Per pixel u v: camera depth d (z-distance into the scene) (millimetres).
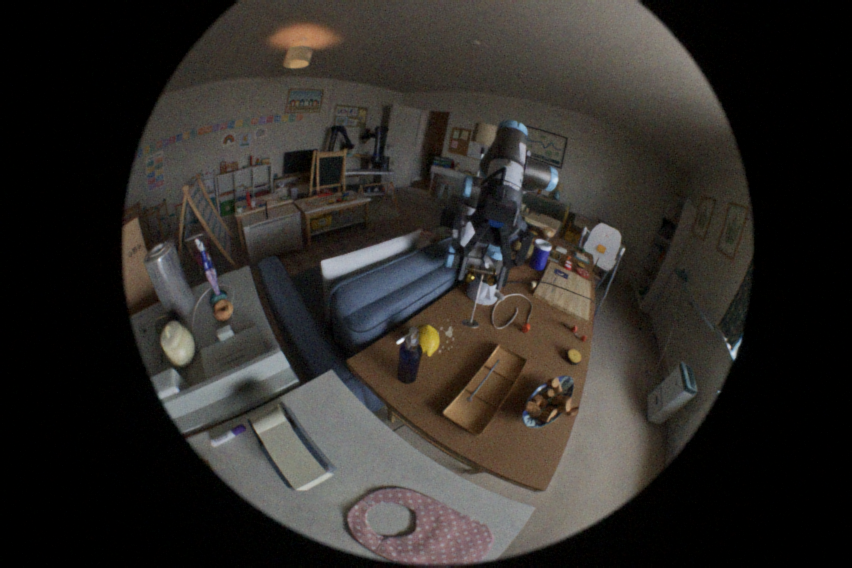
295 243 2064
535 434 348
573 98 2131
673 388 577
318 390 382
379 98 4282
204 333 330
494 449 320
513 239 1452
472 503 188
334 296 570
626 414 797
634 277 2732
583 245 1935
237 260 1655
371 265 747
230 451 115
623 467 389
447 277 849
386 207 3766
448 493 213
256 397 283
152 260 185
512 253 1211
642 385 1002
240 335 400
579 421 873
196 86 879
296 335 621
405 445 316
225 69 1017
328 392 388
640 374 1126
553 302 845
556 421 375
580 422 863
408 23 1194
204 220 1074
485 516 153
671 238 1954
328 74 2736
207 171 1900
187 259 1278
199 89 978
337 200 2382
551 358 589
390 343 578
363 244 2527
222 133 1873
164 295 231
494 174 272
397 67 2611
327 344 635
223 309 435
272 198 2109
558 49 1089
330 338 680
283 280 846
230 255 1538
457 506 182
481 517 151
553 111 2934
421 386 471
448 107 4158
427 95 4353
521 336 676
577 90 1800
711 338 498
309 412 320
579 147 2884
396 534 102
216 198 2233
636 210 2496
